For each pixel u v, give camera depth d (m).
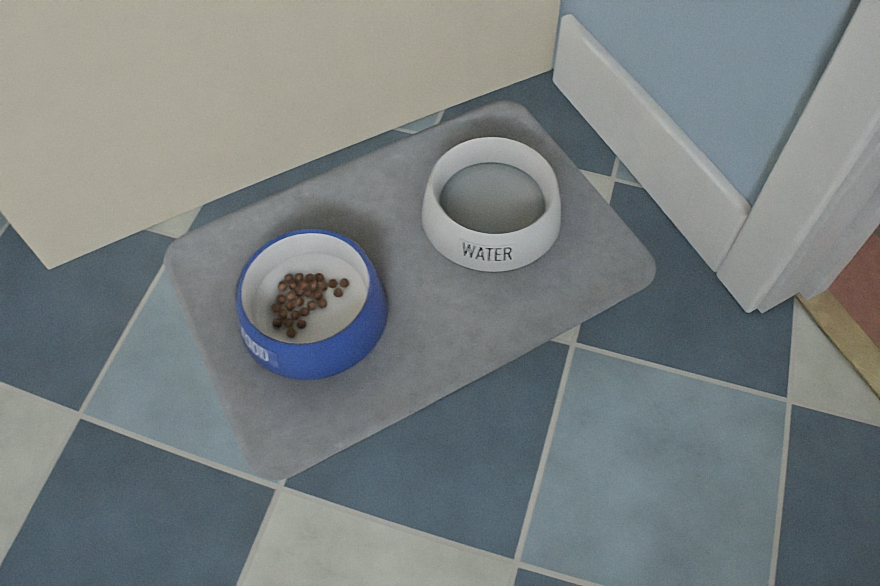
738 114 0.582
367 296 0.620
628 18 0.664
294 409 0.613
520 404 0.618
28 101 0.541
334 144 0.757
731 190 0.621
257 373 0.631
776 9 0.496
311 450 0.594
